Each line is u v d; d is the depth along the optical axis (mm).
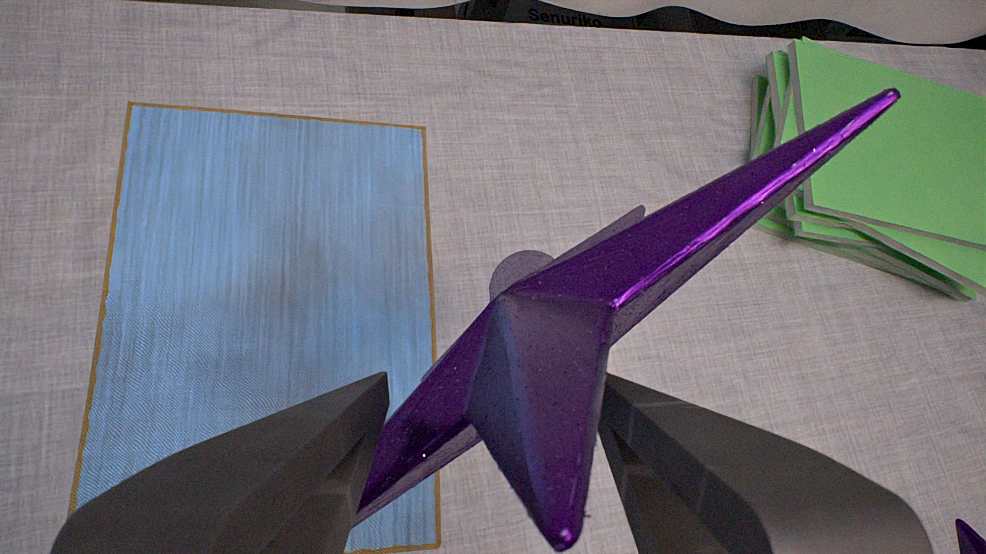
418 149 448
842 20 636
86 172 380
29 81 389
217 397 356
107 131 392
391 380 387
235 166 406
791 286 502
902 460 474
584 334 112
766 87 548
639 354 443
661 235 131
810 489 74
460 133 465
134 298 362
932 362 516
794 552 66
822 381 478
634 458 120
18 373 334
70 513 319
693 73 554
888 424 482
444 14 932
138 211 379
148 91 409
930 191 493
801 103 487
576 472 68
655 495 113
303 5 1485
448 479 377
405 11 1181
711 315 471
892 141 501
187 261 377
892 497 71
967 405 510
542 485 67
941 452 487
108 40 413
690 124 532
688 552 103
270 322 378
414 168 442
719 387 451
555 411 83
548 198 466
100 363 346
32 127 380
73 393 338
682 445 90
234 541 71
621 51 539
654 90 534
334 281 398
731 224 123
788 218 478
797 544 66
